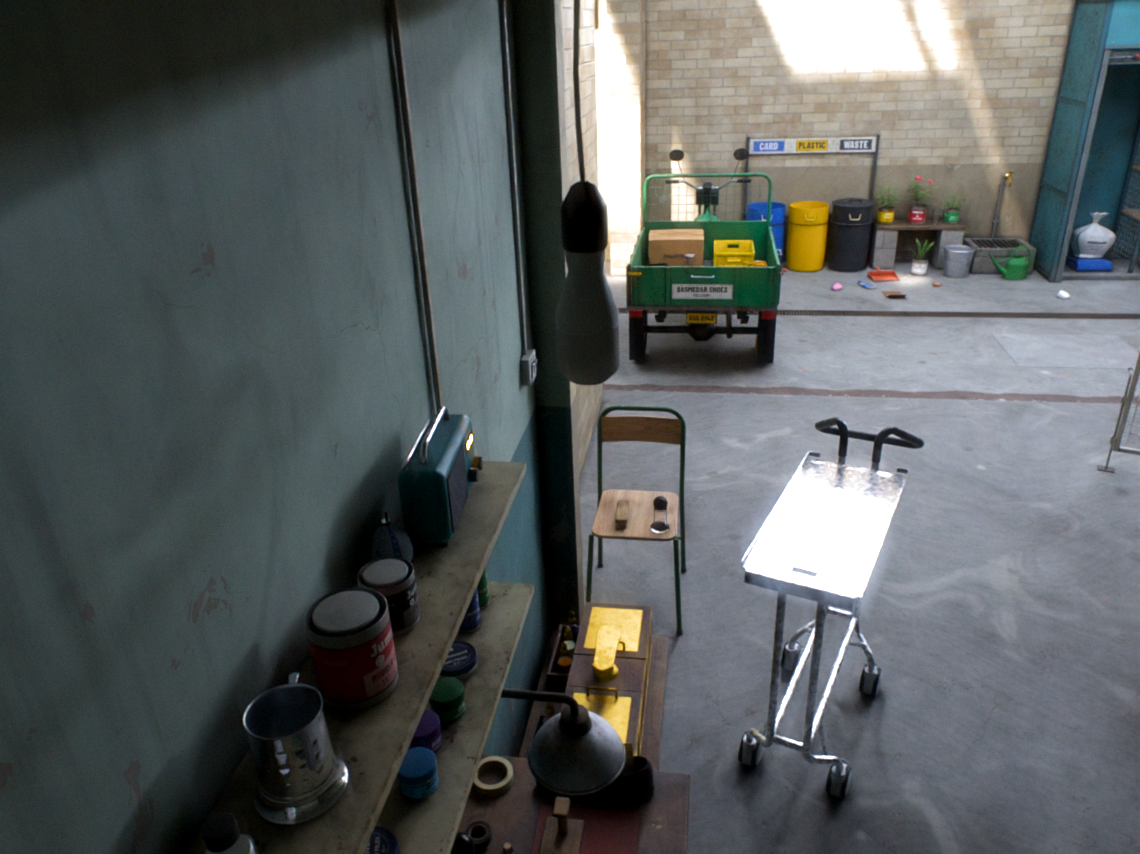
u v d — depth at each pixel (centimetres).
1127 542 406.2
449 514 147.8
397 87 155.4
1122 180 803.5
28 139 72.5
